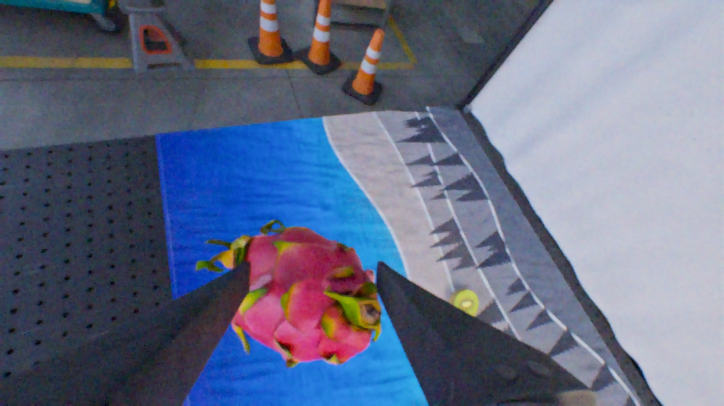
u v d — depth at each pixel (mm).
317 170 574
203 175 496
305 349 131
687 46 426
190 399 354
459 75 2528
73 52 1464
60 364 52
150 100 1468
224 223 468
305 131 613
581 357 556
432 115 776
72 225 403
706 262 458
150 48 1626
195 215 460
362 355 437
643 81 480
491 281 576
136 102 1439
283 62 1897
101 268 390
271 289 134
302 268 138
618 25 496
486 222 649
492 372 57
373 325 118
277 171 545
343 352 129
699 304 482
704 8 406
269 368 393
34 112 1263
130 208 436
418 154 686
